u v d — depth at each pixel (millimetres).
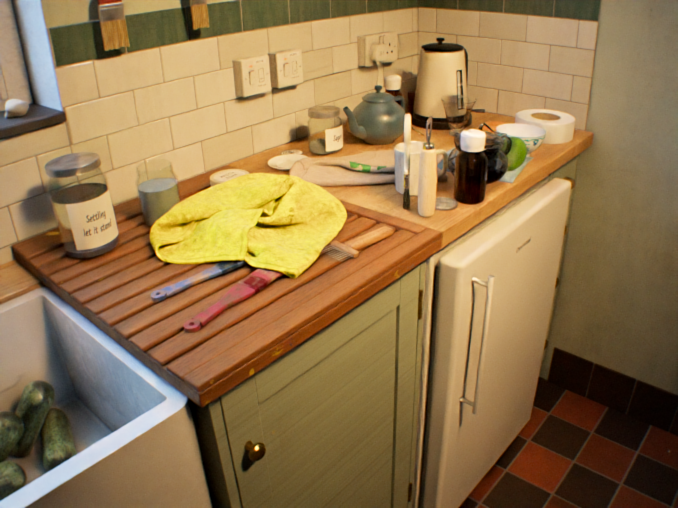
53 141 1045
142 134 1190
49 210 1079
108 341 830
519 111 1685
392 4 1676
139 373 764
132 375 783
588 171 1618
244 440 816
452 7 1695
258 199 1053
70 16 1003
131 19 1089
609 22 1420
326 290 866
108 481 645
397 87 1574
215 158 1358
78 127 1076
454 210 1108
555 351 1914
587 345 1831
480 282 1076
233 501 838
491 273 1155
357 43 1609
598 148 1572
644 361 1710
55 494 591
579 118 1570
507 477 1620
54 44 990
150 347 766
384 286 934
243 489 848
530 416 1760
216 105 1313
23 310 934
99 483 635
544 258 1389
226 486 817
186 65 1220
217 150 1355
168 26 1156
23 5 1005
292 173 1286
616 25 1411
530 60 1600
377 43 1612
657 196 1507
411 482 1342
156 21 1132
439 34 1762
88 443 950
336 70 1581
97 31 1045
